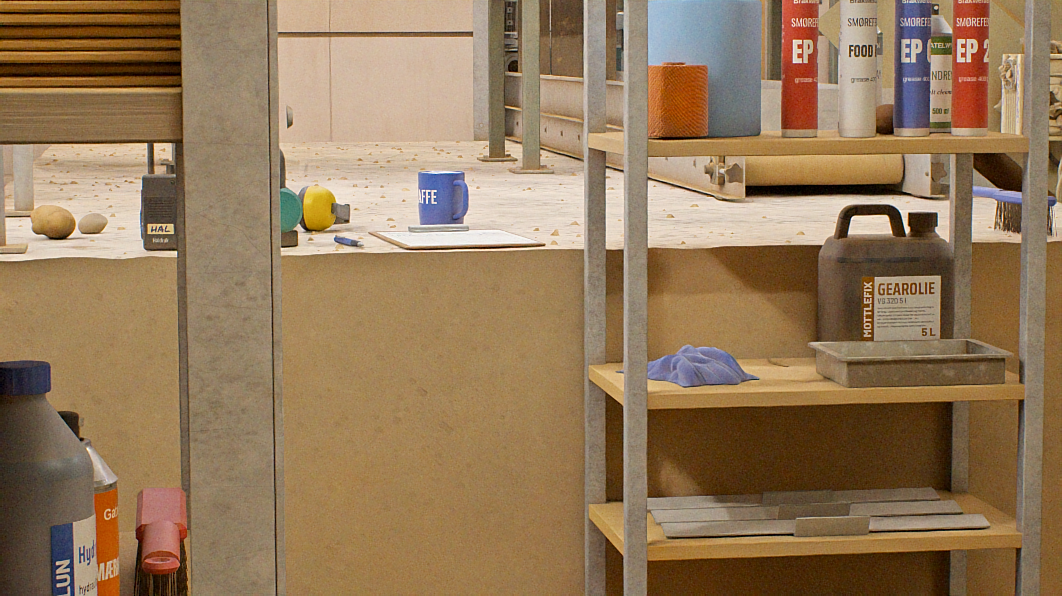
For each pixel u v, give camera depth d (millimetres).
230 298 987
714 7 3518
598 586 3802
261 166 984
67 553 1455
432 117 7961
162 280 3696
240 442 994
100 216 4134
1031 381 3524
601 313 3757
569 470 3820
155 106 980
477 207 4743
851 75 3508
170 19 1012
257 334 990
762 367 3725
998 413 3916
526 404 3799
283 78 7876
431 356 3770
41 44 1008
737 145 3426
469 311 3772
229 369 990
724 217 4445
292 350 3737
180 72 1024
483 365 3784
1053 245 3901
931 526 3566
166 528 1858
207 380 989
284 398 3743
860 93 3507
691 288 3821
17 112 972
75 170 6177
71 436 1473
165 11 1012
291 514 3762
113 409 3708
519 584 3829
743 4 3538
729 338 3837
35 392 1461
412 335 3762
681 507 3720
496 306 3777
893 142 3459
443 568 3810
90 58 1009
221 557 998
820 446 3878
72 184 5587
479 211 4617
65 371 3691
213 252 984
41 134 974
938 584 3933
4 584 1444
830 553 3509
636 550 3464
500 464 3805
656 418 3833
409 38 7923
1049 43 3475
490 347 3783
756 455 3864
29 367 1457
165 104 980
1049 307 3910
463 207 4151
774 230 4121
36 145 7783
